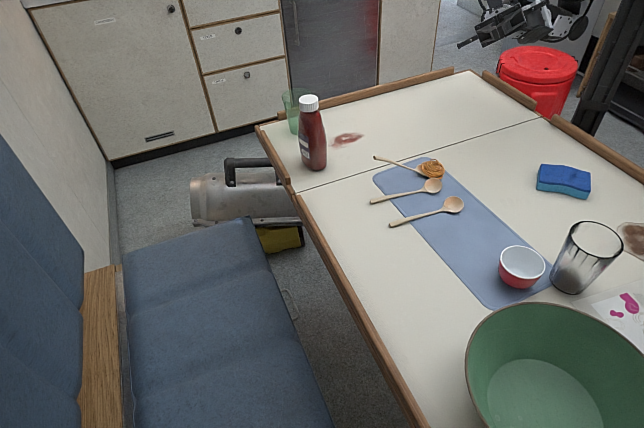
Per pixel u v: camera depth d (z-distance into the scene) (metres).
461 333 0.682
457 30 3.340
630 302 0.703
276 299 1.093
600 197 0.884
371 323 0.677
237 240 1.238
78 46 1.789
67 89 1.880
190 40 1.944
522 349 0.626
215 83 2.121
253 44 2.068
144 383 0.947
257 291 1.105
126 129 2.101
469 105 1.173
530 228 0.834
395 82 1.243
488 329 0.594
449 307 0.718
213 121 2.252
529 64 1.893
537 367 0.623
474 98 1.198
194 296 1.109
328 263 0.794
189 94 2.108
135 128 2.115
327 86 2.383
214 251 1.213
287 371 0.945
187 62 2.003
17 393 0.675
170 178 2.206
